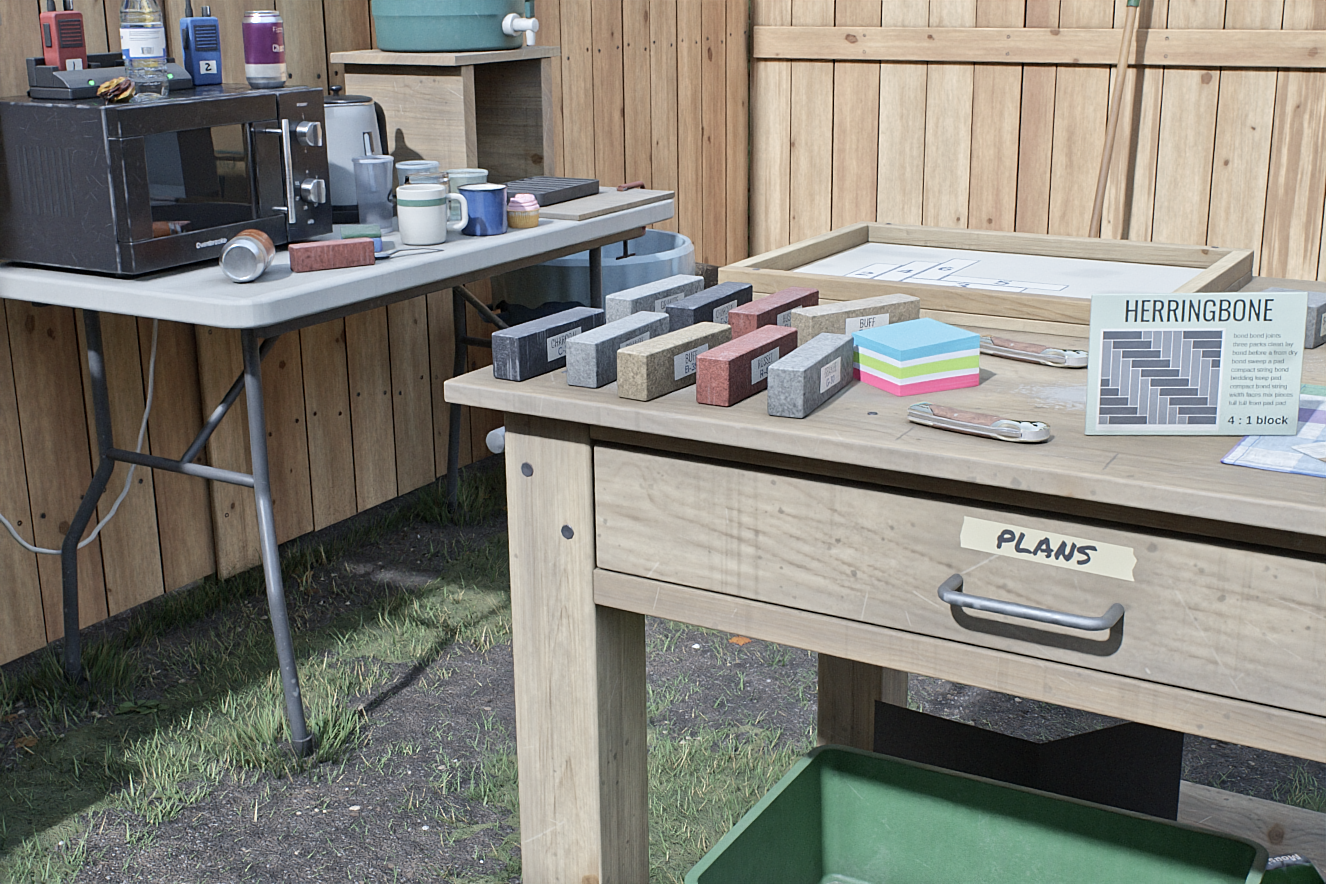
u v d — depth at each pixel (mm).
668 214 3243
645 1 4303
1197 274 1737
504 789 2451
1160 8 4193
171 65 2685
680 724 2655
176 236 2492
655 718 2680
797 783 1656
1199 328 1169
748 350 1307
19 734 2654
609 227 3064
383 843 2306
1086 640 1177
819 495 1263
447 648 2967
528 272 3546
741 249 4950
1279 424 1183
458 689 2797
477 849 2289
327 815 2387
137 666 2859
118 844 2315
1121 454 1153
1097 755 1767
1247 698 1126
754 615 1322
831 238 1876
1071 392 1317
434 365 3741
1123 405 1190
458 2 3081
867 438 1201
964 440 1192
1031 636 1199
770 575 1304
